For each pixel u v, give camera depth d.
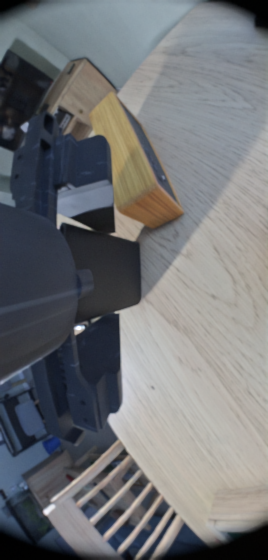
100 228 0.133
